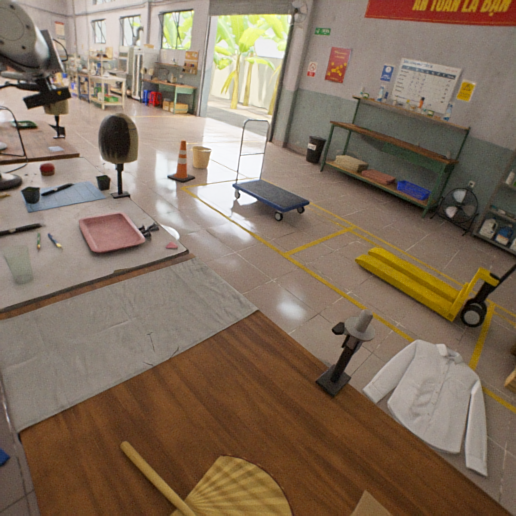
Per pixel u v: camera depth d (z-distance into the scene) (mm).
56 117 1754
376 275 2525
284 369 633
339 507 411
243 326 720
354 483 446
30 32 534
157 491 390
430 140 4355
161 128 6075
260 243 2623
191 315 717
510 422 1428
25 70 623
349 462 476
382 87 4417
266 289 2094
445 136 4180
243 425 509
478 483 1136
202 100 7974
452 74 3849
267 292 2068
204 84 7752
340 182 4819
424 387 1537
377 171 4950
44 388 479
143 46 9184
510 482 1159
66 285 712
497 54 3430
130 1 9301
